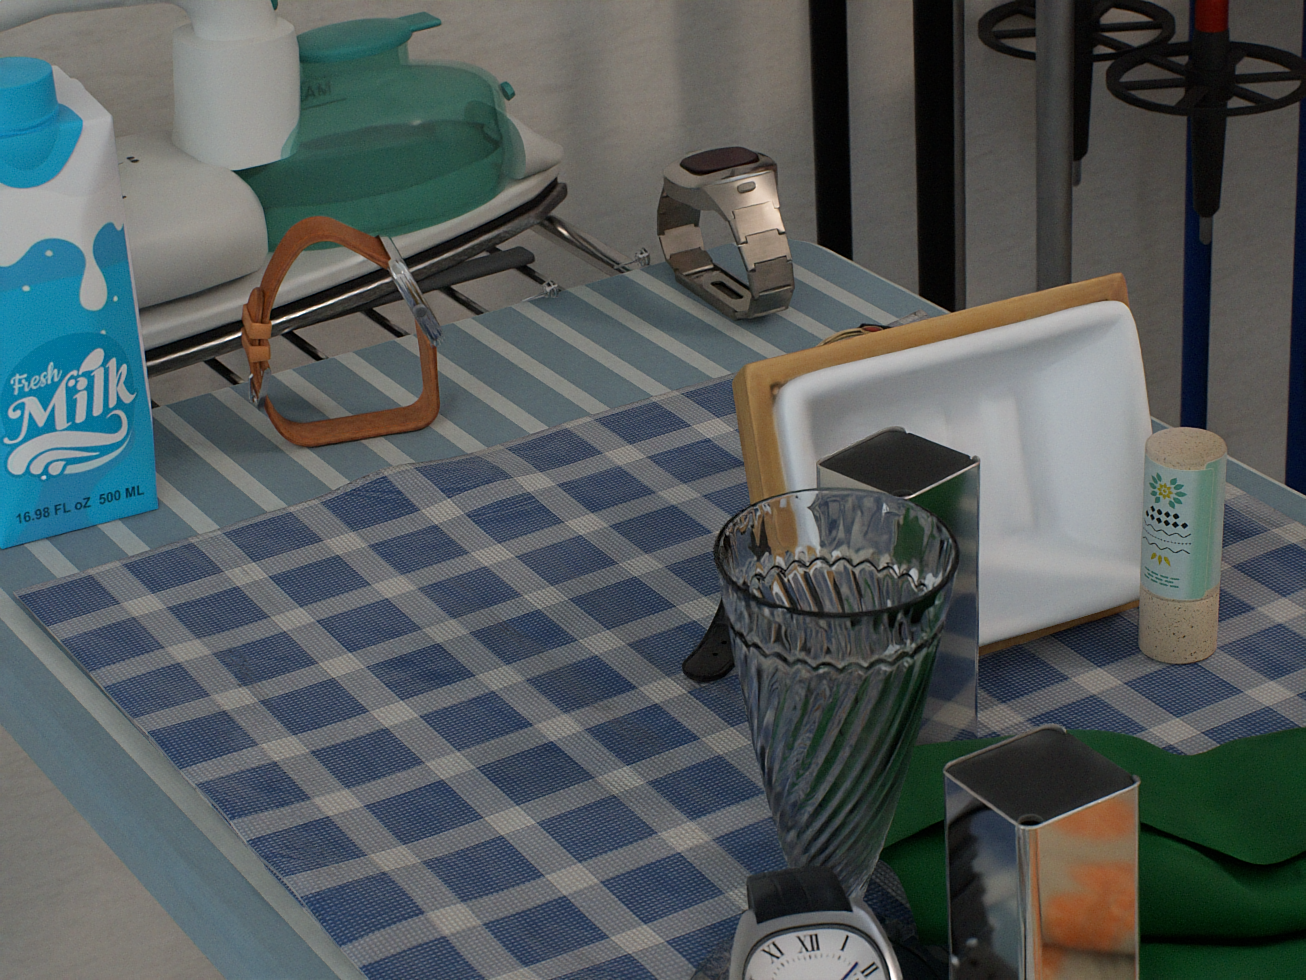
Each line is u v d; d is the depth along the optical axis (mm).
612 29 1402
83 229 944
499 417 1048
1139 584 884
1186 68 1404
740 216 1088
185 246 1101
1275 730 837
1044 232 1404
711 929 768
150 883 828
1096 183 1593
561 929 772
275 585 943
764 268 1088
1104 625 894
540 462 1007
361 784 838
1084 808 645
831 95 1407
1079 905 655
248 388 1026
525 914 778
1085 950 661
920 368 847
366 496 989
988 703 858
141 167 1135
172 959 1458
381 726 865
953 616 802
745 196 1091
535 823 816
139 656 906
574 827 813
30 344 950
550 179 1228
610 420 1033
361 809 826
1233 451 1720
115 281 962
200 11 1120
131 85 1286
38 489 973
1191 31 1520
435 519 976
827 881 658
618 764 840
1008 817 643
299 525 976
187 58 1129
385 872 796
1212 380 1691
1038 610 872
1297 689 856
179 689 887
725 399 1043
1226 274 1667
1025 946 653
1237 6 1602
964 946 675
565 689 878
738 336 1098
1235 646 879
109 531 988
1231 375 1697
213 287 1131
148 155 1146
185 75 1134
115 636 917
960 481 786
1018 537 896
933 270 1372
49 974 1424
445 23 1355
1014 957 657
